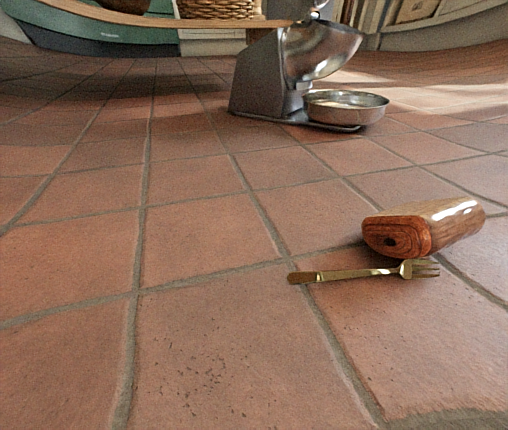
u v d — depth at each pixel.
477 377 0.199
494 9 1.887
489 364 0.207
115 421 0.176
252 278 0.271
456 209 0.246
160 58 2.213
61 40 2.088
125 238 0.324
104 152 0.547
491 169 0.466
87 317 0.235
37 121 0.713
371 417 0.175
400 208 0.295
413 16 2.276
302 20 0.612
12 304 0.250
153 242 0.317
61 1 0.688
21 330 0.229
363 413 0.177
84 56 2.096
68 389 0.192
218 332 0.224
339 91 0.732
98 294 0.256
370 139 0.596
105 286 0.264
